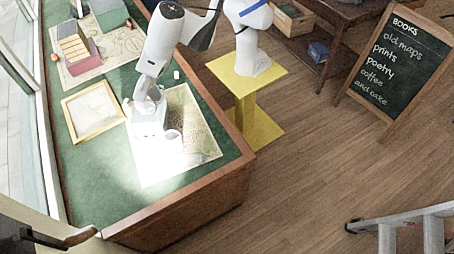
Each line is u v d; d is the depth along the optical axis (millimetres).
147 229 1028
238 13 1050
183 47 2449
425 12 2805
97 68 1388
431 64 1287
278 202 1540
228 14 1095
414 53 1339
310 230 1437
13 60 1040
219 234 1445
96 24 1669
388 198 1519
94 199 946
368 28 2566
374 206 1496
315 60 1984
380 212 1472
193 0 2989
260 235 1434
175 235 1297
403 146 1727
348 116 1897
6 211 447
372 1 1470
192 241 1428
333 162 1681
